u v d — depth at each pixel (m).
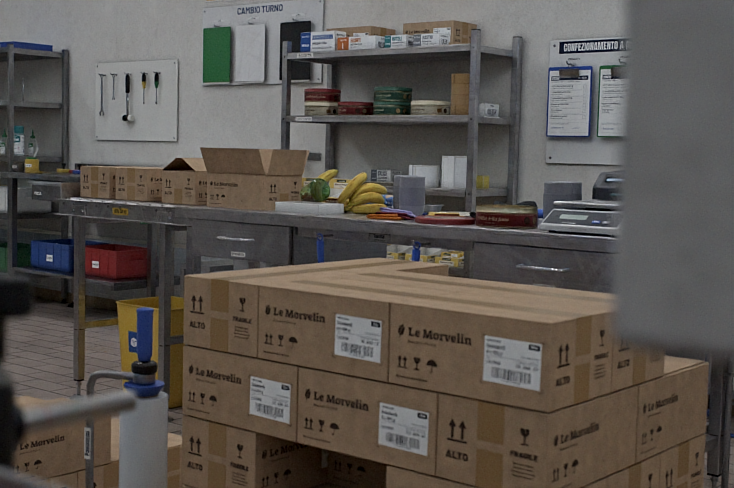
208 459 2.125
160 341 4.395
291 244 3.879
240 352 2.057
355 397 1.886
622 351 1.828
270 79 6.364
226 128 6.626
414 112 5.301
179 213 4.162
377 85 5.891
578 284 3.136
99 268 6.675
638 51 0.301
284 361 1.987
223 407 2.092
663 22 0.296
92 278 6.624
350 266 2.385
